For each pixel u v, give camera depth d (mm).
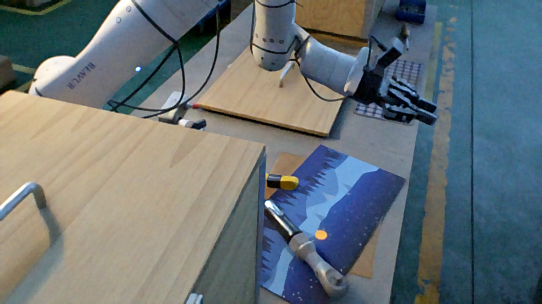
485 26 3404
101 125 572
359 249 886
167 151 538
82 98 669
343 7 1513
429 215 1822
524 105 2530
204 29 3118
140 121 583
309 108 1237
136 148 540
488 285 1571
